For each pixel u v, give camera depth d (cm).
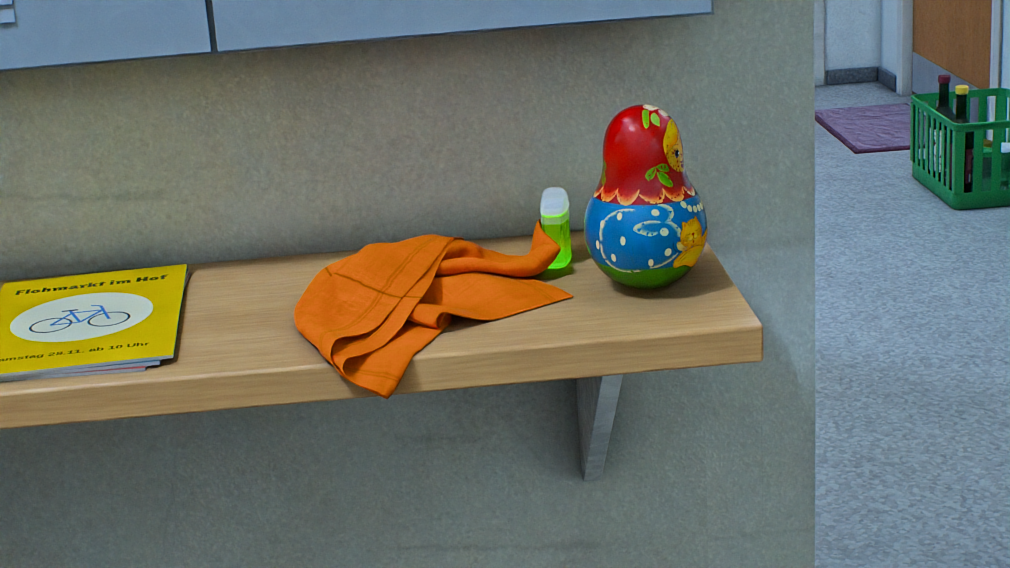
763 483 141.8
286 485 138.5
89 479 136.9
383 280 114.9
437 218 131.7
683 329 109.1
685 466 140.7
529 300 115.9
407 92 128.1
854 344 335.3
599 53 128.2
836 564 248.0
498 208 131.8
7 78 125.3
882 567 246.1
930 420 296.4
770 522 143.2
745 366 138.0
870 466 279.9
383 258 116.3
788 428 140.3
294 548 140.5
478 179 130.9
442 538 141.2
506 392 137.2
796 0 128.0
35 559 139.0
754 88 130.1
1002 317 344.3
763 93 130.3
